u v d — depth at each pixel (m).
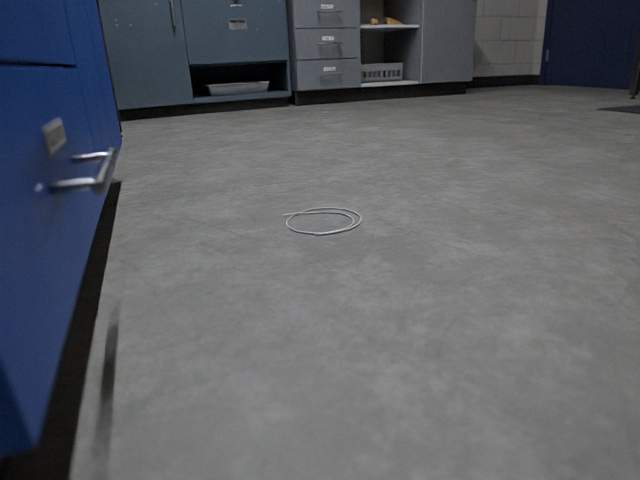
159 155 1.527
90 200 0.520
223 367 0.439
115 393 0.408
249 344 0.474
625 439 0.331
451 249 0.683
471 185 1.011
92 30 0.853
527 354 0.436
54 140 0.376
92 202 0.532
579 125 1.789
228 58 2.694
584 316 0.493
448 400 0.383
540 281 0.575
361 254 0.680
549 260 0.632
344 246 0.712
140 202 0.998
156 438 0.356
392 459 0.329
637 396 0.373
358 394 0.396
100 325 0.520
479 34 3.862
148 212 0.924
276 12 2.702
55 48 0.452
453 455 0.329
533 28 4.042
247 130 1.997
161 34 2.516
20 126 0.290
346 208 0.892
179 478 0.319
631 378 0.394
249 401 0.393
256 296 0.572
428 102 2.877
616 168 1.111
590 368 0.411
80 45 0.648
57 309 0.304
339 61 2.912
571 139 1.502
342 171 1.186
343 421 0.367
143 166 1.367
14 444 0.212
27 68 0.330
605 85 3.526
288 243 0.733
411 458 0.328
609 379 0.395
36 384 0.236
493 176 1.078
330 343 0.470
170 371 0.436
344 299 0.555
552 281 0.573
